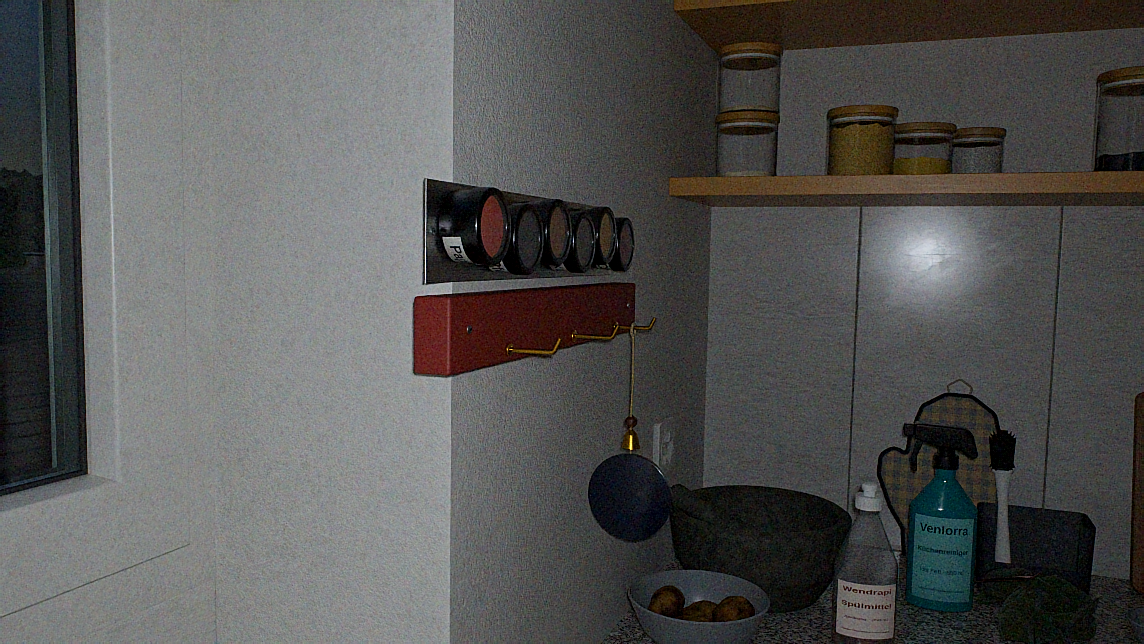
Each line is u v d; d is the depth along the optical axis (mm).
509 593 859
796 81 1529
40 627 671
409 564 759
